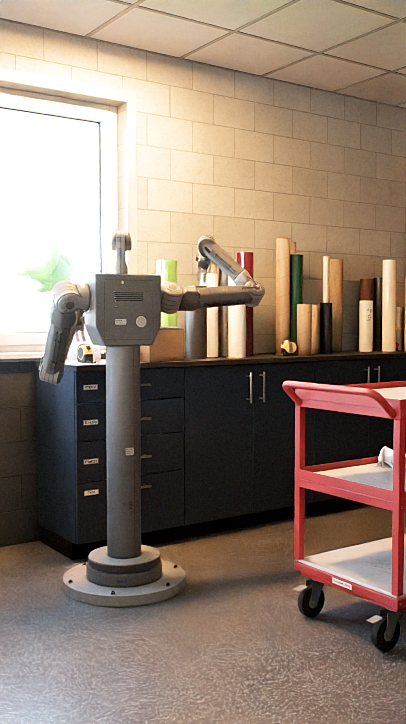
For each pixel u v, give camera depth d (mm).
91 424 3817
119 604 3234
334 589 3443
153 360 4013
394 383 3452
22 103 4120
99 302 3305
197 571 3690
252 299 3737
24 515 4153
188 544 4131
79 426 3783
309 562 3113
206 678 2594
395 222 5660
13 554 3960
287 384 3007
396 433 2705
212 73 4702
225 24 4033
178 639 2909
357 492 2866
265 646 2846
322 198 5249
